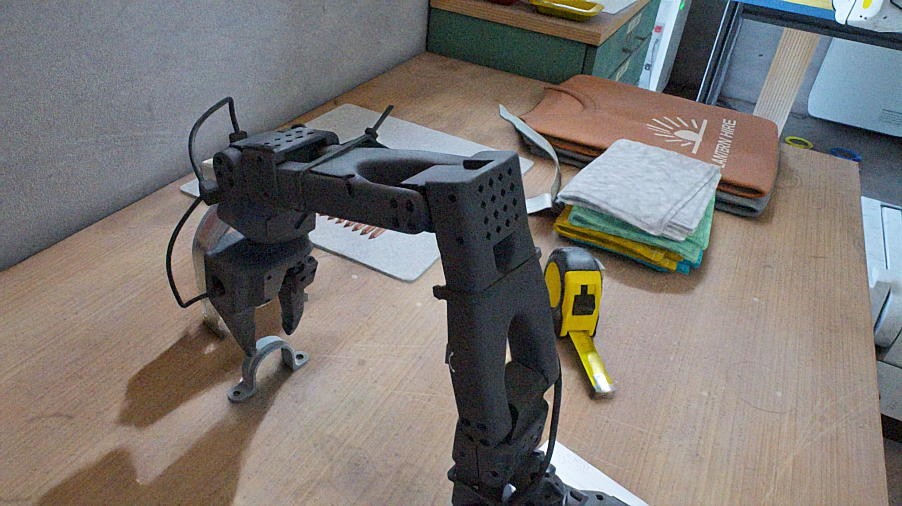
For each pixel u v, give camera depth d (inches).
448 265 12.63
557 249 24.51
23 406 19.38
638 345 24.42
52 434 18.70
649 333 25.06
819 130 133.83
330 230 28.33
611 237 28.49
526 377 14.41
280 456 18.87
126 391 20.23
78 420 19.17
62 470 17.80
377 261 26.84
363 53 42.30
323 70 38.96
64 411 19.38
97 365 20.96
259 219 16.63
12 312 22.51
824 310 27.44
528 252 13.53
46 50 23.39
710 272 28.91
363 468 18.82
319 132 15.70
